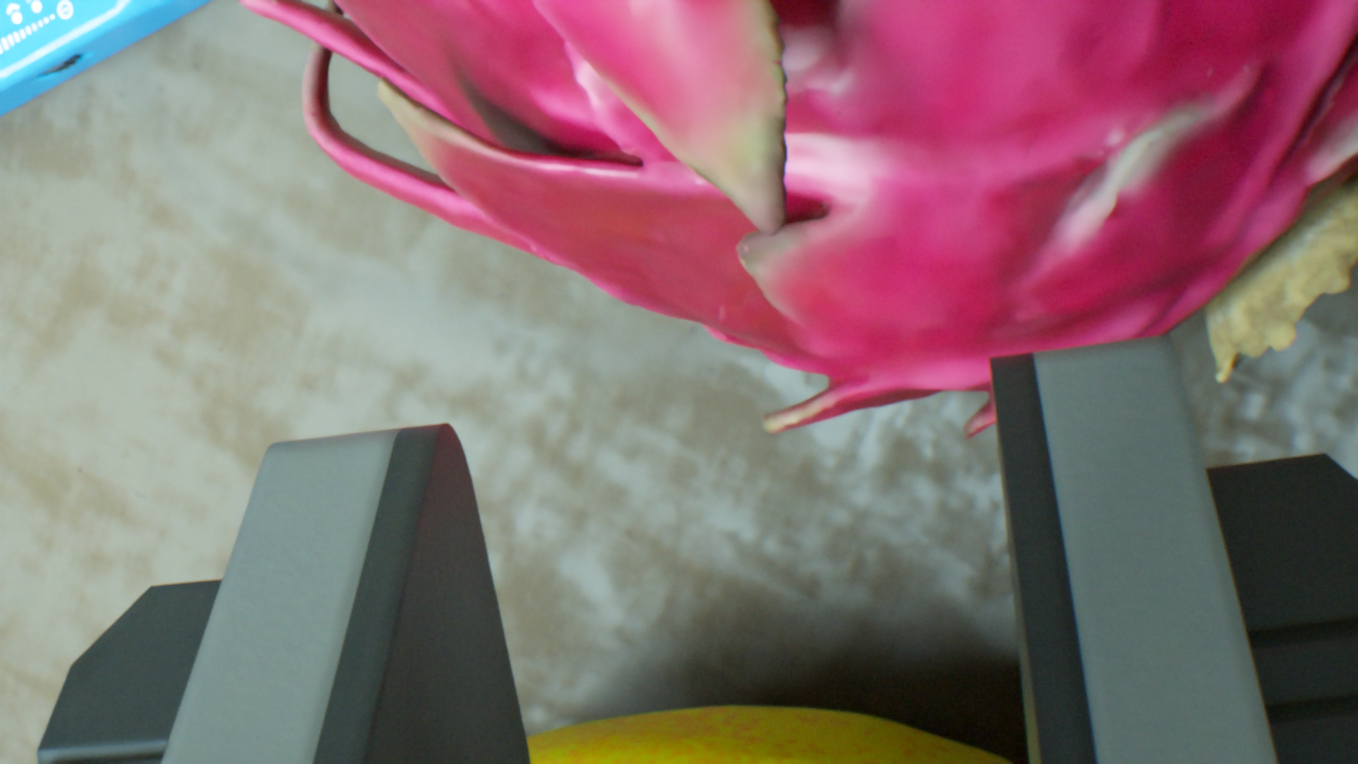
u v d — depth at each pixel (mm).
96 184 330
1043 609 81
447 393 306
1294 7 188
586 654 299
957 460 274
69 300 334
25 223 337
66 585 337
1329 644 82
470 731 99
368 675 87
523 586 303
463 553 102
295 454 101
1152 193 190
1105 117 188
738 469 288
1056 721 76
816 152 195
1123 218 191
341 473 99
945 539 276
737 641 289
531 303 300
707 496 290
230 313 321
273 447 102
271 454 102
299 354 316
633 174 203
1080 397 92
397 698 88
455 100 224
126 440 331
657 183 202
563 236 218
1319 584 85
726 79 179
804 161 195
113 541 333
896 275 198
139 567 331
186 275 324
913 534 277
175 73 323
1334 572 86
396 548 93
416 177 239
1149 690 76
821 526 283
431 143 213
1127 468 87
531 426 301
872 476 280
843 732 247
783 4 190
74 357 334
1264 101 190
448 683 97
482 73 215
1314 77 190
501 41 210
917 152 192
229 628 91
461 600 101
